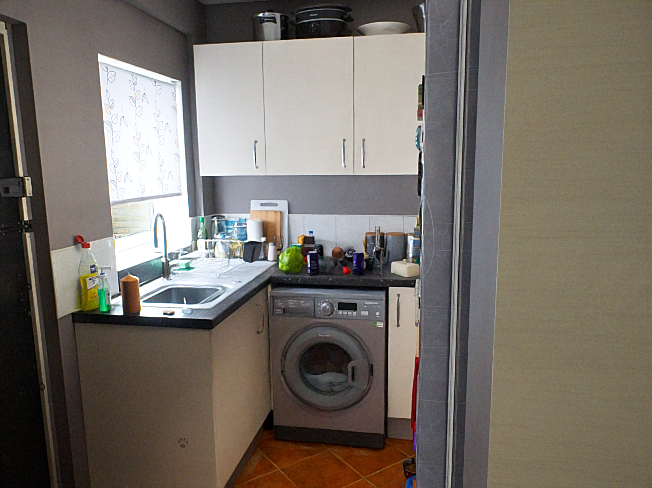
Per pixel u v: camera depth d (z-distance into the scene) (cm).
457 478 88.0
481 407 53.6
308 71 272.4
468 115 77.7
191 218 305.4
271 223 319.6
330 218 315.7
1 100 177.0
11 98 178.8
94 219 216.1
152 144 266.9
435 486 89.0
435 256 82.2
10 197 181.7
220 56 279.4
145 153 260.1
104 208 222.8
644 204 41.4
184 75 294.8
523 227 43.4
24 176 187.3
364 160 275.1
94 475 215.4
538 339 44.8
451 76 77.2
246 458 255.2
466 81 77.1
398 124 268.8
